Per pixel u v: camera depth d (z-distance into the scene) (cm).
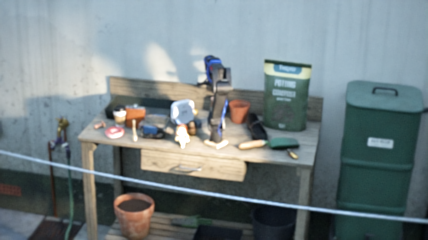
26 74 414.8
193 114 380.8
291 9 367.0
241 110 377.1
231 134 369.4
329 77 377.4
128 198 409.4
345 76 375.3
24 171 443.0
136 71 399.3
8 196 453.5
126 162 424.4
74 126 422.0
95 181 434.4
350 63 371.9
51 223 446.0
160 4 380.6
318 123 384.0
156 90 398.6
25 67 413.1
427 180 389.0
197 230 402.1
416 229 402.1
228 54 384.1
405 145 345.7
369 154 351.7
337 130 388.5
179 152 353.4
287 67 366.2
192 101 396.8
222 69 332.8
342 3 360.1
